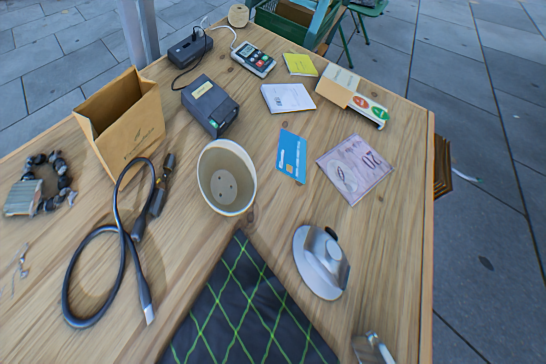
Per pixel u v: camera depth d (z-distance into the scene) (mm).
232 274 279
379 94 525
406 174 380
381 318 255
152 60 751
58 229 325
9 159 409
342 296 269
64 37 1852
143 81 363
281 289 271
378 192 359
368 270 287
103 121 368
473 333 616
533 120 1161
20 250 306
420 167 390
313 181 373
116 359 235
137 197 357
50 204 338
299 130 451
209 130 440
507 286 687
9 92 1361
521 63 1524
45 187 370
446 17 2054
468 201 870
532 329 620
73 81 1432
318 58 636
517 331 618
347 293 271
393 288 274
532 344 600
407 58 1582
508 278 700
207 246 308
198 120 467
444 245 766
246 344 237
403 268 288
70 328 252
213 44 697
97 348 241
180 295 271
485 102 1259
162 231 321
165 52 1670
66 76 1471
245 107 499
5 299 270
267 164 397
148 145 393
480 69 1481
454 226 808
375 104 481
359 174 381
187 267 291
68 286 278
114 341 244
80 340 245
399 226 323
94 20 2082
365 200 350
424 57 1589
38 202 342
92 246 309
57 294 273
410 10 2174
